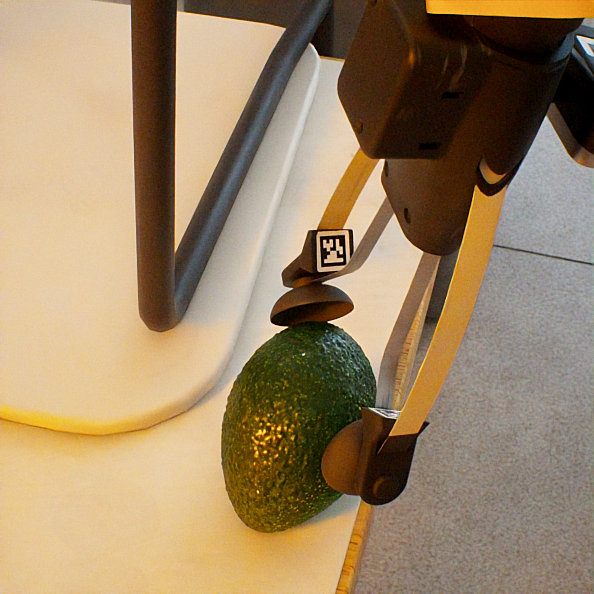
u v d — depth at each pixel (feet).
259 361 1.992
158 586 1.970
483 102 1.478
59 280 2.403
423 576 4.926
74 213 2.543
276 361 1.970
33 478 2.115
